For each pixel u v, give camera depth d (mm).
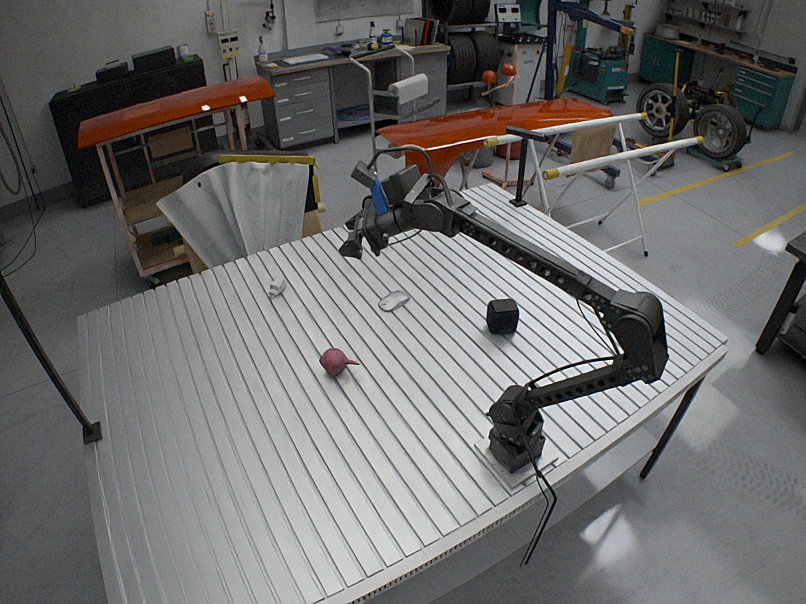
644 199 4049
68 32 3616
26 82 3640
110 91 3705
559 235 1932
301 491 1076
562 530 1813
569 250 1845
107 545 926
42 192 4281
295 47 4854
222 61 4603
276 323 1538
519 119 3064
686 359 1376
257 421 1235
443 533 994
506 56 5666
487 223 856
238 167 2277
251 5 4406
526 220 2026
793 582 1495
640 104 5010
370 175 898
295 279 1722
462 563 1516
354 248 922
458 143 2769
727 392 2322
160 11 3977
